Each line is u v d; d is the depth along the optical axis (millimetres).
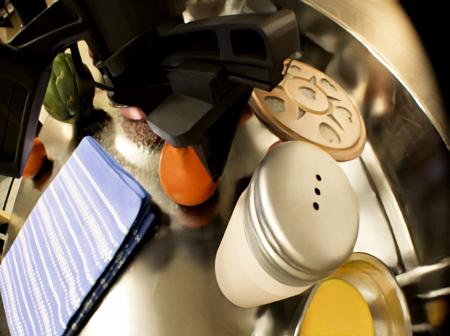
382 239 132
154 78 87
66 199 168
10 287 131
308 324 102
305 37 230
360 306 100
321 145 80
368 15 109
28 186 202
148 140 201
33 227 157
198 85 51
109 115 233
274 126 86
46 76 52
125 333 126
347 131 83
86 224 153
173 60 65
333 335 96
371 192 154
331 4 158
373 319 92
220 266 104
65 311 115
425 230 94
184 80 55
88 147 181
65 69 164
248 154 182
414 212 108
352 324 96
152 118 64
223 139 111
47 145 232
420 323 58
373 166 159
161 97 134
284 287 55
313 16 190
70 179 176
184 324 127
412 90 85
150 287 139
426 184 89
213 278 139
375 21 104
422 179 94
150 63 69
